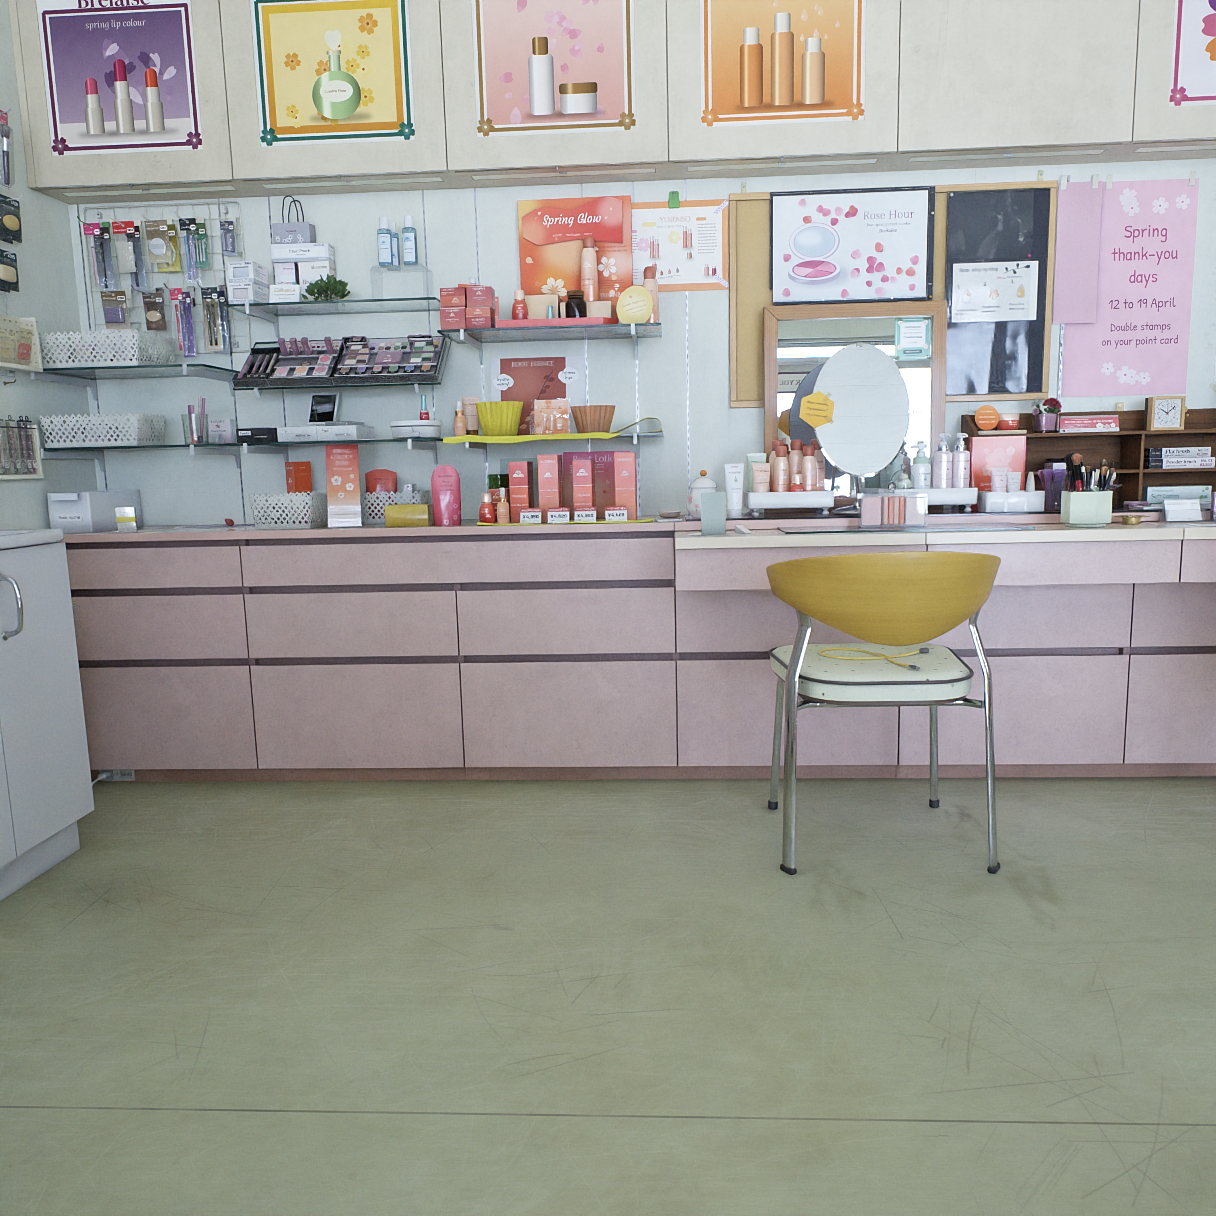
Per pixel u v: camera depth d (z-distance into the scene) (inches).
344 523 111.37
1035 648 107.64
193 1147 53.13
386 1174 50.76
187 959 73.62
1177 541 95.93
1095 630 106.19
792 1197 48.50
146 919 80.37
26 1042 63.35
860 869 86.70
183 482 123.13
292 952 74.30
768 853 90.69
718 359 117.18
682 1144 52.44
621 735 110.98
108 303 116.18
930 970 69.48
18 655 84.32
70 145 110.44
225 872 89.38
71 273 119.12
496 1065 59.73
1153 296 113.73
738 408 118.39
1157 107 103.40
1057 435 111.16
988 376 115.51
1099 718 107.64
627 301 108.21
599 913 79.48
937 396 114.80
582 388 117.96
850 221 113.58
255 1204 48.90
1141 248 113.01
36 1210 48.86
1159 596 105.26
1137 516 101.21
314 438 111.28
